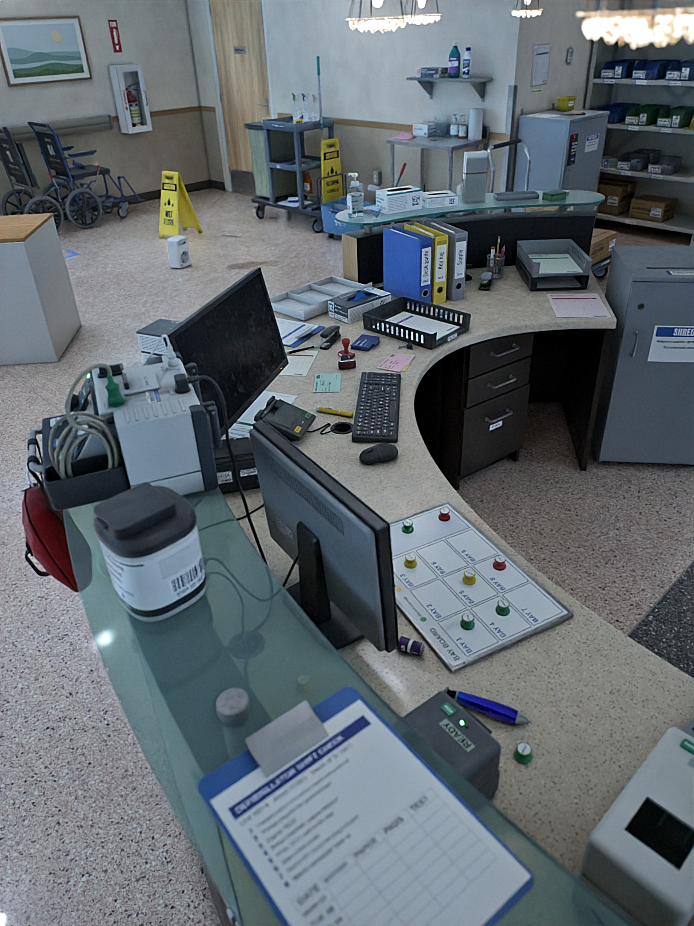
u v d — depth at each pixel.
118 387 1.225
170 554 0.979
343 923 0.671
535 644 1.360
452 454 3.040
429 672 1.311
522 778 1.124
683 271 2.783
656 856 0.852
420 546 1.607
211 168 8.792
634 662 1.314
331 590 1.344
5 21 6.733
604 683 1.276
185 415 1.205
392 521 1.688
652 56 6.141
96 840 1.831
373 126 6.661
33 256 4.186
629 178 6.704
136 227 7.340
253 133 7.027
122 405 1.238
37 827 1.866
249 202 8.160
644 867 0.842
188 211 6.943
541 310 2.860
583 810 1.076
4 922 1.670
